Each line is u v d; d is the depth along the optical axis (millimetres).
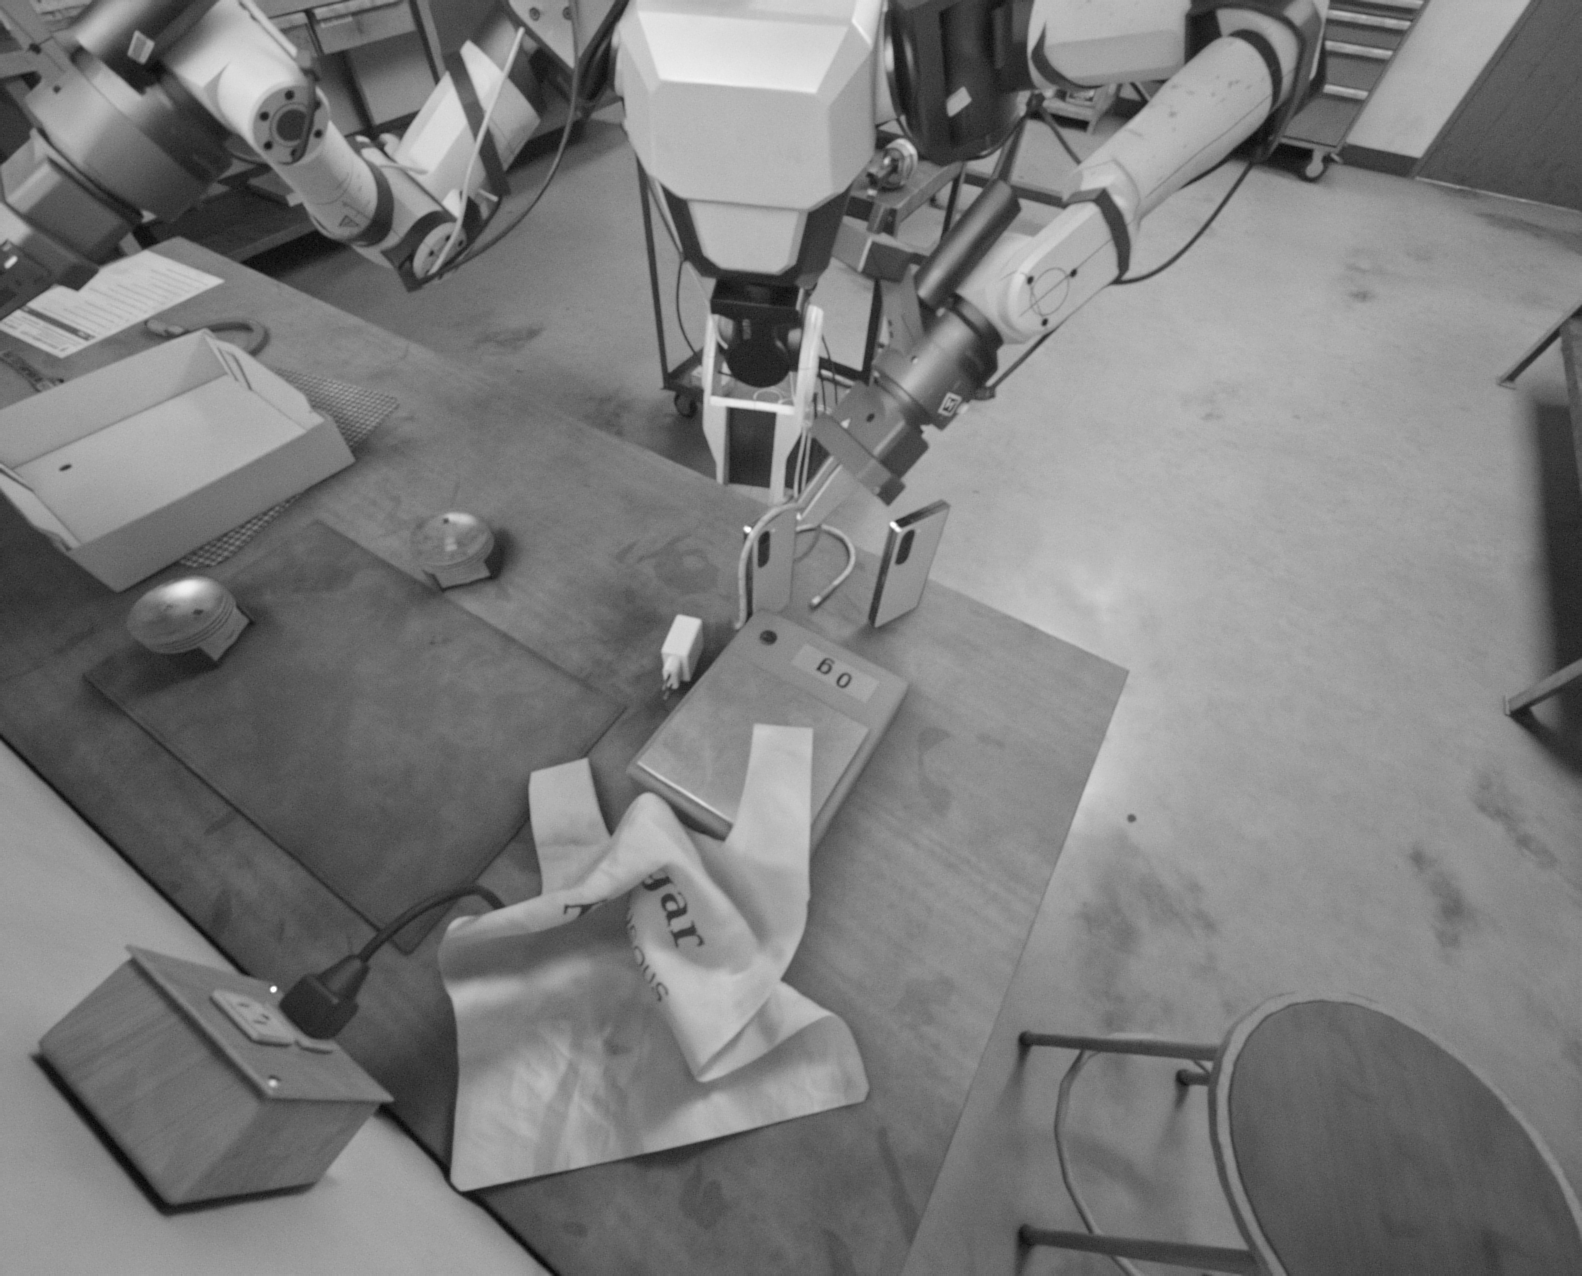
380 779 630
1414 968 1395
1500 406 2579
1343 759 1676
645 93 678
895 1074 504
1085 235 490
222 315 1097
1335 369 2703
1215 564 2057
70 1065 270
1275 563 2065
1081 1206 998
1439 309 3006
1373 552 2102
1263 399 2570
